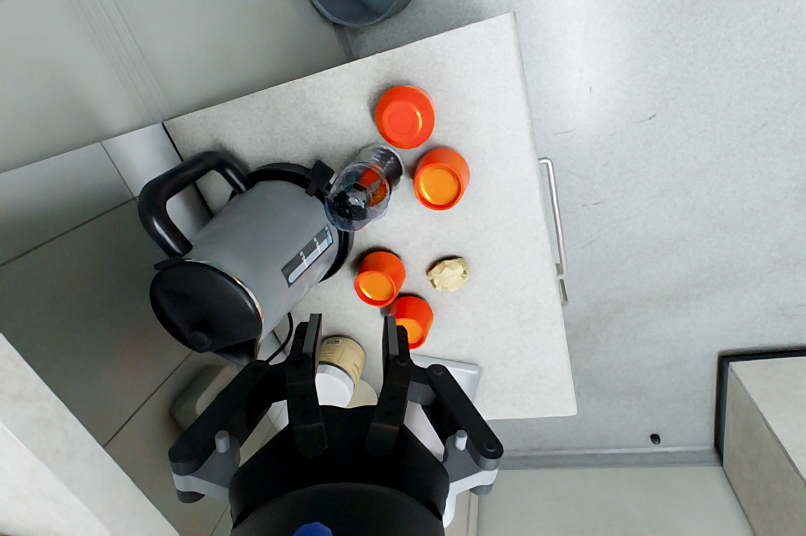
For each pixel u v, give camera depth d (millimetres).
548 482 1955
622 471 1905
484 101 492
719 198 1362
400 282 585
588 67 1245
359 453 172
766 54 1157
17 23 436
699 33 1159
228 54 753
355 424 185
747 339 1591
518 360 671
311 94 522
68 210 444
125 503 253
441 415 219
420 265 616
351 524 122
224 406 184
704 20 1143
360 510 126
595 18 1183
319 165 522
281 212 498
